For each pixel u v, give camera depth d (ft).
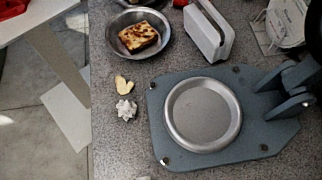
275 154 1.592
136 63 2.009
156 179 1.585
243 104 1.758
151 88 1.813
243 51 2.067
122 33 2.023
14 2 2.221
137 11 2.125
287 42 1.900
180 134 1.606
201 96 1.786
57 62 3.295
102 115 1.794
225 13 2.273
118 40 2.120
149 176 1.518
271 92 1.804
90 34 2.154
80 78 3.957
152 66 1.995
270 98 1.780
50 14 2.269
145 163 1.633
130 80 1.933
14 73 5.374
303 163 1.631
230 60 2.023
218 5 2.322
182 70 1.977
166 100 1.706
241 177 1.590
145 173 1.603
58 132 4.738
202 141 1.629
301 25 1.752
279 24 1.973
